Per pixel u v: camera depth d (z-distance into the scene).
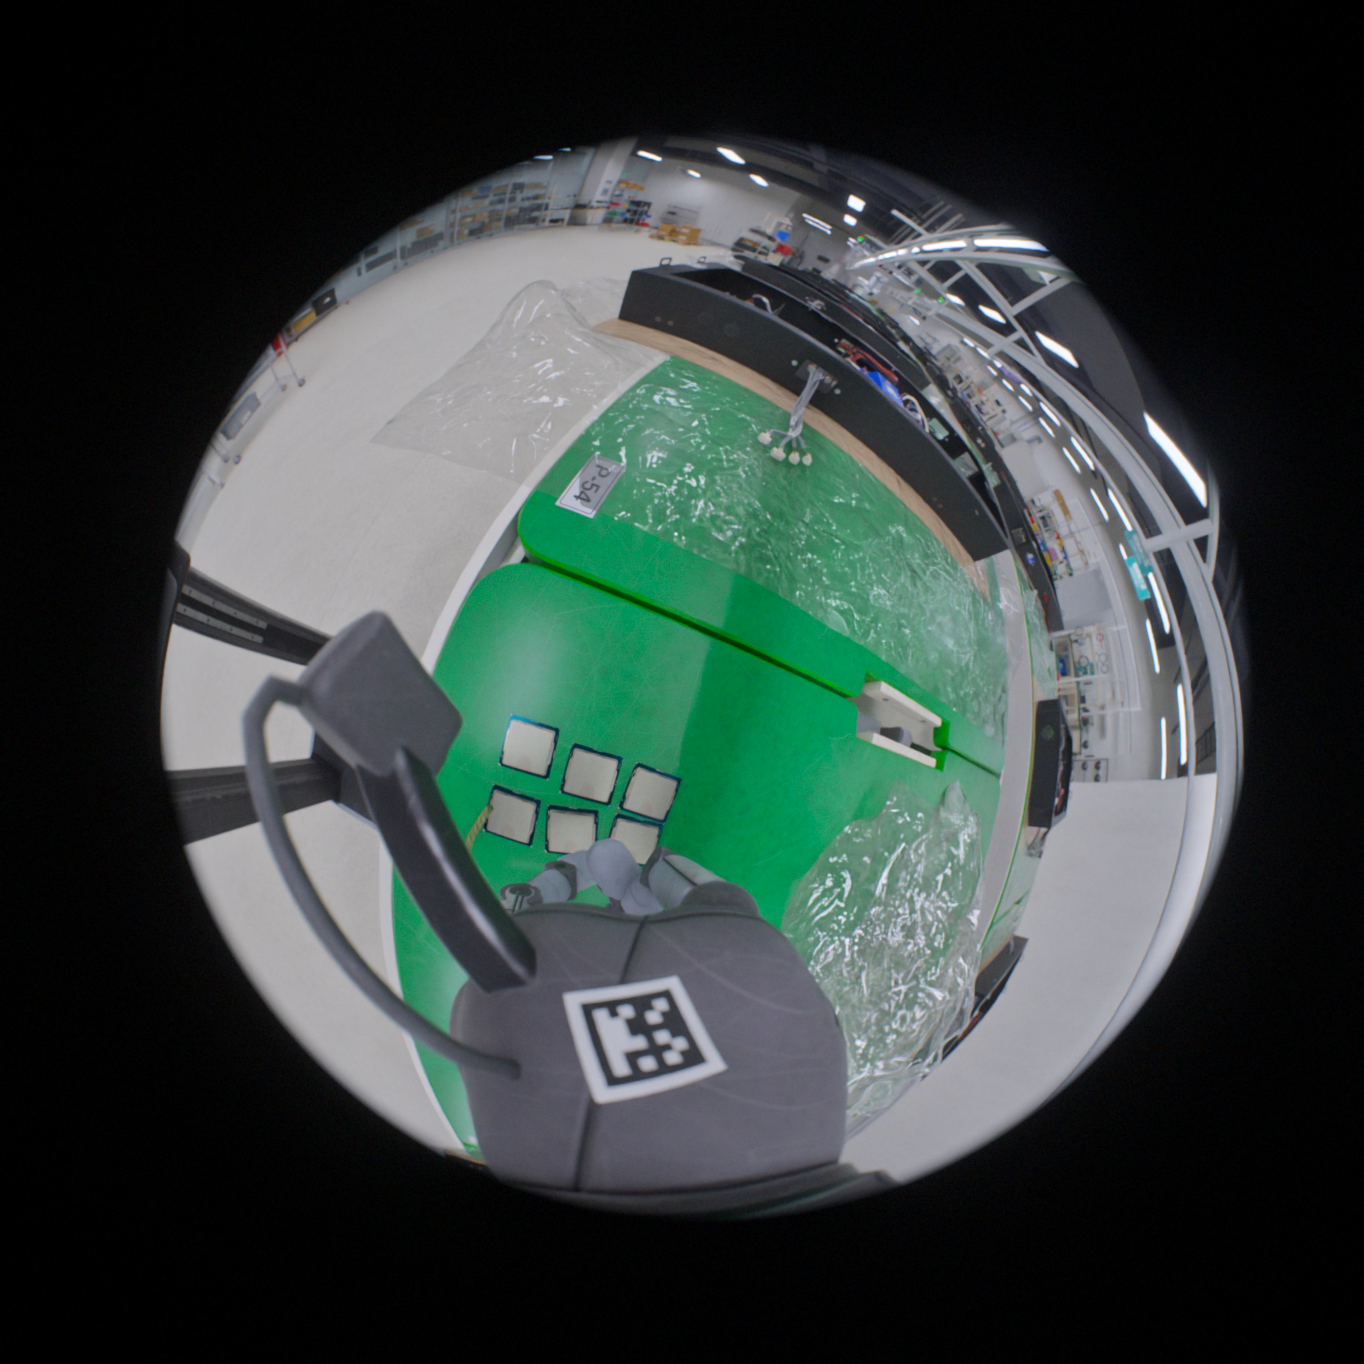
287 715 0.444
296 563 0.473
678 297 0.220
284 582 0.440
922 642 0.365
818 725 0.274
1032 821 0.576
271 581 0.389
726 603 0.255
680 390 0.277
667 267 0.198
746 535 0.273
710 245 3.128
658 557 0.238
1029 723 0.656
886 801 0.301
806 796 0.260
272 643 0.177
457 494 0.826
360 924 0.427
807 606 0.288
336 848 0.474
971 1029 0.399
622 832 0.196
